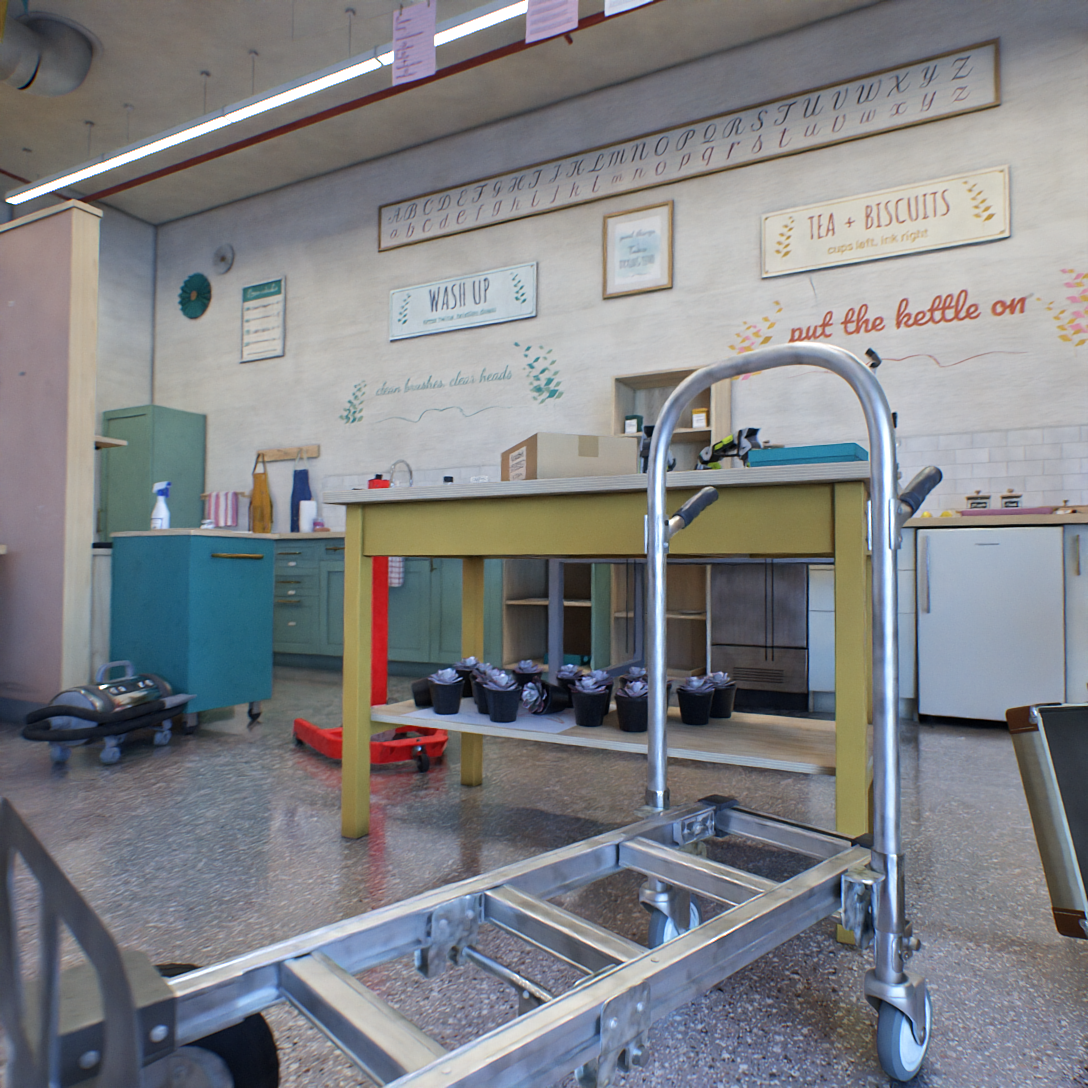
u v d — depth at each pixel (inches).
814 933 56.47
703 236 180.15
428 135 214.49
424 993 48.19
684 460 179.91
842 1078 40.31
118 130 212.85
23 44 162.87
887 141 162.31
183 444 249.61
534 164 200.73
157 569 126.16
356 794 75.89
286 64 184.64
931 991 48.73
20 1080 23.62
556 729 70.47
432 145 217.22
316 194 237.16
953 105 156.39
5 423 135.89
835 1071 40.87
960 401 154.65
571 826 79.82
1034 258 149.49
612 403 174.93
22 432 133.38
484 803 87.54
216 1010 29.33
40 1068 21.54
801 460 62.99
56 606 127.40
